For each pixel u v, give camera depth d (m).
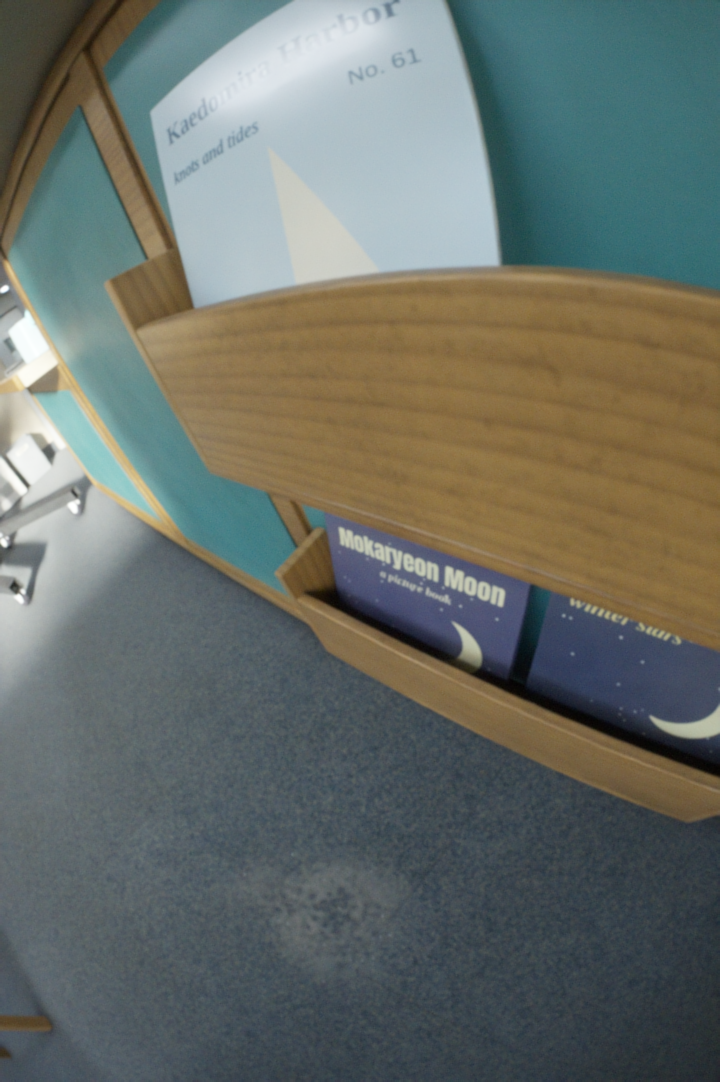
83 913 0.505
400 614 0.394
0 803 0.732
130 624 1.098
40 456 2.333
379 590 0.397
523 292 0.086
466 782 0.601
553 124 0.082
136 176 0.202
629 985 0.233
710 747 0.212
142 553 1.325
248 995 0.375
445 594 0.339
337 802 0.635
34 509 1.614
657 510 0.103
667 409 0.081
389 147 0.108
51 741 0.863
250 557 0.720
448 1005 0.316
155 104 0.142
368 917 0.470
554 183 0.102
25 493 2.272
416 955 0.401
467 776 0.607
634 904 0.345
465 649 0.356
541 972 0.318
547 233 0.121
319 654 0.869
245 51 0.094
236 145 0.140
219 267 0.202
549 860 0.459
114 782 0.747
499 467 0.136
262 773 0.707
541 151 0.094
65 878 0.570
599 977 0.270
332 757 0.700
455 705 0.365
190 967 0.421
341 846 0.574
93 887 0.555
